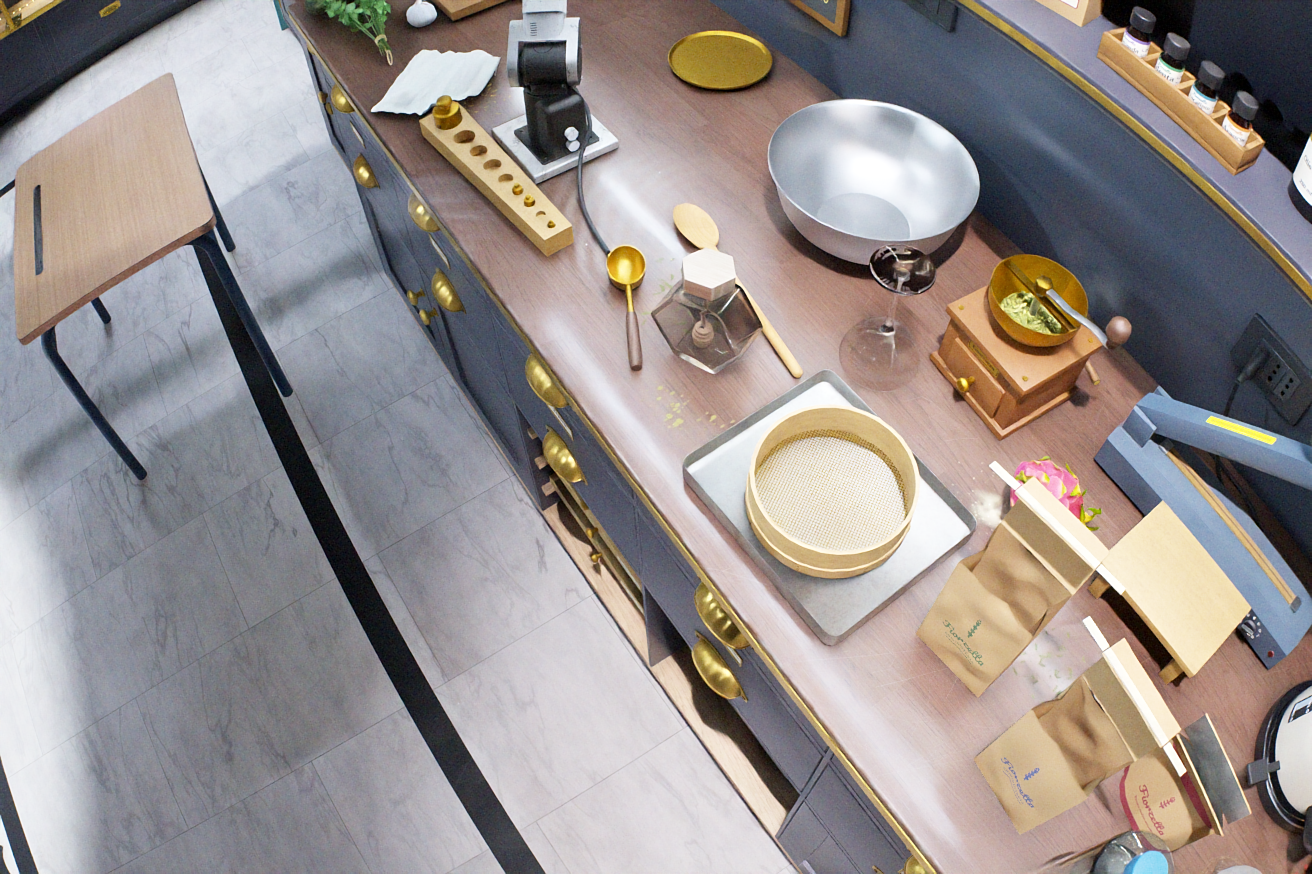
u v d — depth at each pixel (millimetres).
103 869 1531
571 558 1938
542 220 1154
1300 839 753
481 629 1856
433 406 2135
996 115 1078
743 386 1058
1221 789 677
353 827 1636
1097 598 917
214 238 1764
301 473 2043
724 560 948
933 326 1104
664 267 1151
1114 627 901
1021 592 813
